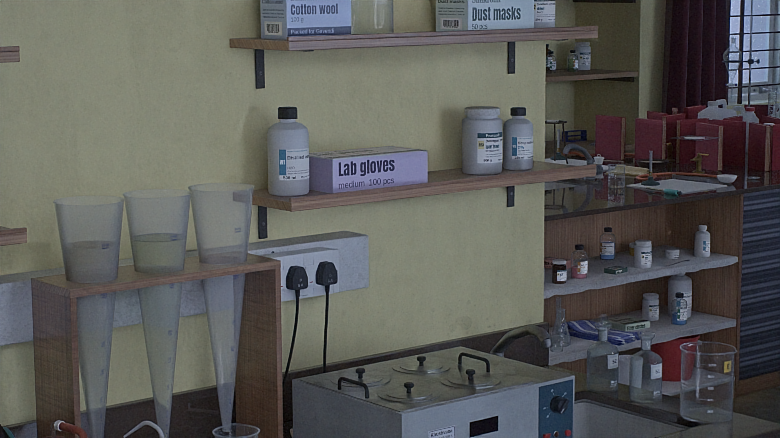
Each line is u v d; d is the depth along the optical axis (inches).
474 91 141.33
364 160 126.61
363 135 134.13
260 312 119.62
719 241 274.96
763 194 274.28
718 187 271.66
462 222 142.17
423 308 140.43
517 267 147.02
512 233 146.15
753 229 273.65
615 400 137.81
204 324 126.31
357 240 130.92
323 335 133.84
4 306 111.97
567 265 261.00
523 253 147.30
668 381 272.27
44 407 111.77
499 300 146.07
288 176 123.59
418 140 137.94
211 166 125.08
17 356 116.52
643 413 135.48
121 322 117.95
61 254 117.81
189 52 122.69
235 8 124.85
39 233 116.51
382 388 116.90
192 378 126.17
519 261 147.10
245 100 126.37
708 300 278.10
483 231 143.88
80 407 120.22
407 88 136.53
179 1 121.65
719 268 275.54
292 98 129.18
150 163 121.63
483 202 143.48
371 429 113.04
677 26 395.01
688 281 274.35
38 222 116.36
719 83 407.67
